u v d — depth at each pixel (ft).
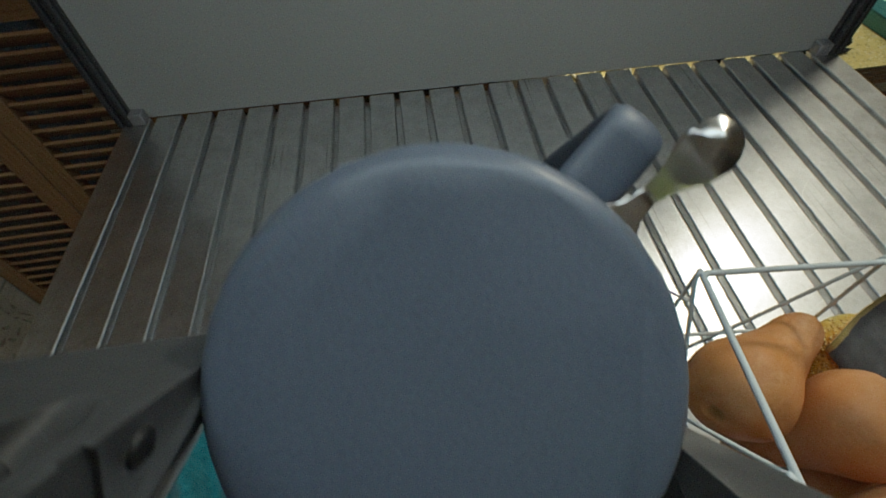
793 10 2.188
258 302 0.254
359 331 0.254
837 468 0.939
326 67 2.167
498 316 0.254
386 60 2.171
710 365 0.968
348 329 0.254
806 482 1.080
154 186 1.982
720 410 0.961
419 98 2.271
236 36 2.011
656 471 0.257
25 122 2.747
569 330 0.255
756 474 0.276
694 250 1.658
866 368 1.037
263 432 0.255
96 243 1.805
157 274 1.702
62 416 0.195
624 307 0.255
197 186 1.970
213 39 2.011
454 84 2.308
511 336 0.255
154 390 0.225
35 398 0.197
